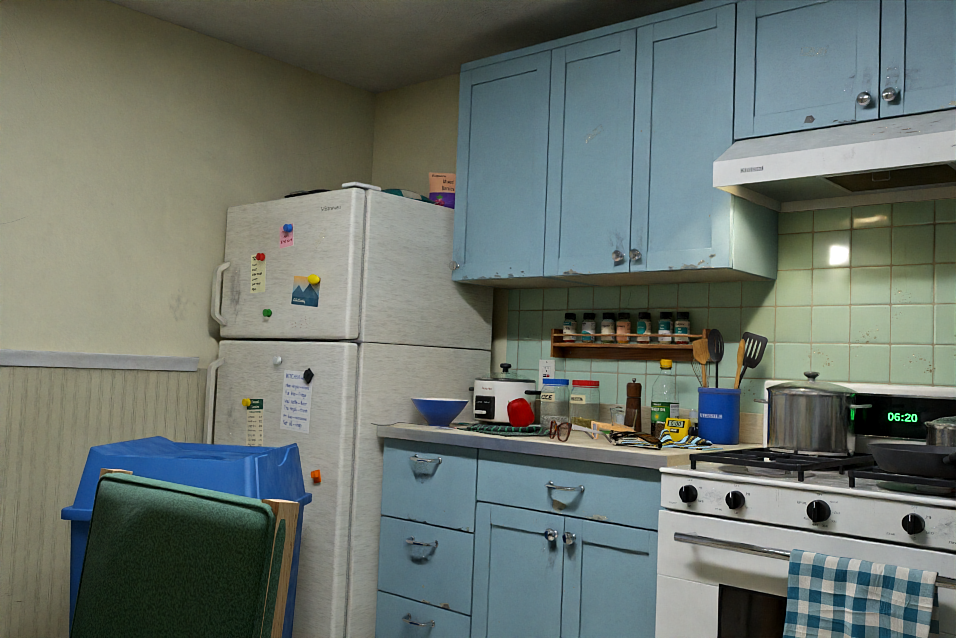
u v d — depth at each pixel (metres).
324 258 2.892
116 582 1.275
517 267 2.929
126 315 3.066
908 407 2.322
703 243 2.505
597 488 2.333
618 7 2.908
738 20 2.475
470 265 3.066
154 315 3.143
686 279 2.768
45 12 2.870
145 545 1.249
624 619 2.262
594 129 2.777
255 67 3.469
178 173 3.218
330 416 2.816
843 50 2.286
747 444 2.632
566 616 2.367
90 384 2.969
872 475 1.845
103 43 3.013
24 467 2.809
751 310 2.723
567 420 2.996
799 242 2.641
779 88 2.391
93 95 2.986
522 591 2.478
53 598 2.872
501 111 3.034
